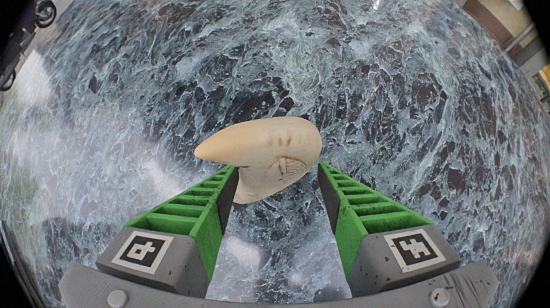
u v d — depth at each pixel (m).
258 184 0.136
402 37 0.264
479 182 0.206
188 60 0.254
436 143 0.221
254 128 0.082
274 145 0.088
